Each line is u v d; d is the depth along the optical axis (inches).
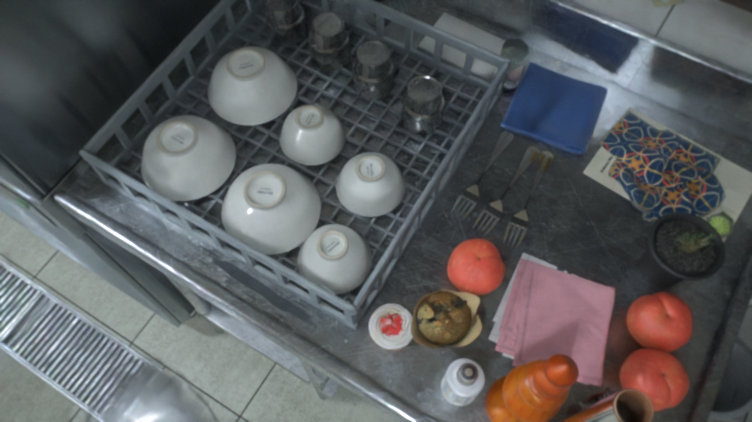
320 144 38.98
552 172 39.97
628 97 42.50
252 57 40.91
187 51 40.86
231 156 39.76
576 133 40.65
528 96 42.19
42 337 71.36
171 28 42.63
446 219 38.59
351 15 43.89
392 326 33.63
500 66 39.84
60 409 67.41
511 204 38.98
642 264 36.23
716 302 35.94
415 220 36.54
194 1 43.40
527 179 39.76
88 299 72.97
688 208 38.09
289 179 37.02
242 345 70.25
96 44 37.36
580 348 34.47
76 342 71.16
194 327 71.27
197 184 38.29
